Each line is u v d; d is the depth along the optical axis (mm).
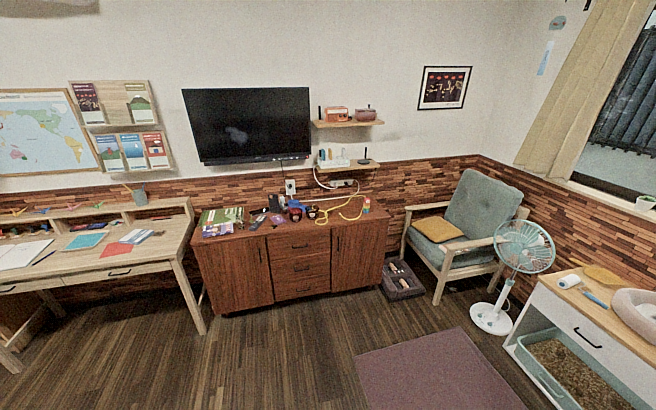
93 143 1494
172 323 1878
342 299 2073
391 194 2181
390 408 1403
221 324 1870
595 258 1470
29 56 1257
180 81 1451
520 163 1666
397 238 2447
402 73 1726
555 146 1462
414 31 1619
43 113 1368
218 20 1363
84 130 1441
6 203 1529
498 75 1900
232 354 1674
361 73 1663
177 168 1672
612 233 1381
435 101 1875
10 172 1458
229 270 1652
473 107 1977
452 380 1530
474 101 1955
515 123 1848
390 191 2163
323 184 1981
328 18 1477
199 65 1437
